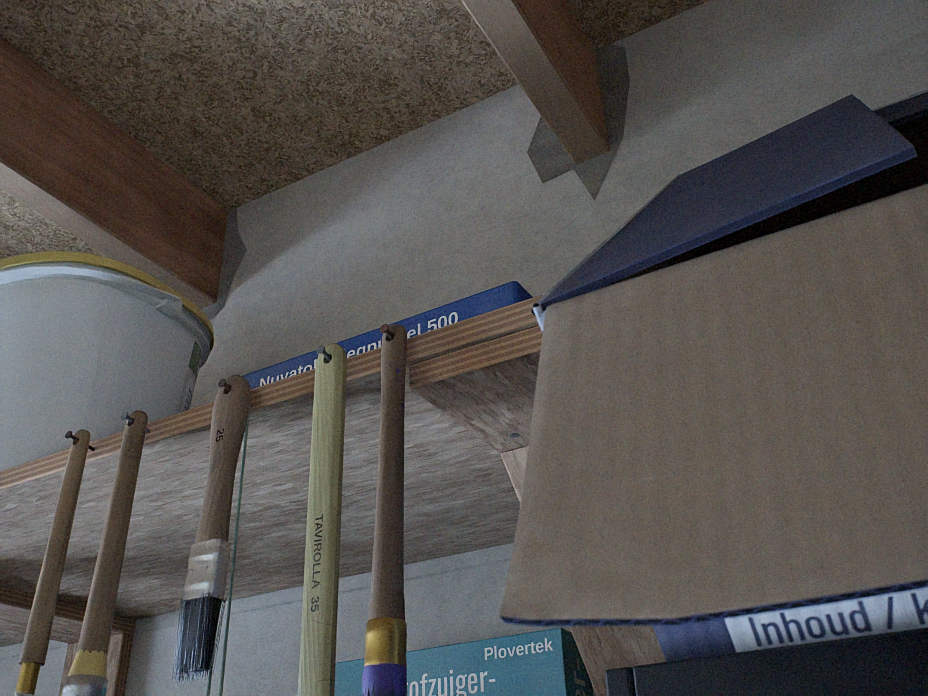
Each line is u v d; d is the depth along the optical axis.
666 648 0.372
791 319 0.275
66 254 0.912
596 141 1.062
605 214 1.041
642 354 0.296
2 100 1.086
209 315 1.329
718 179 0.516
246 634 1.042
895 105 0.651
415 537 0.893
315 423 0.582
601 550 0.246
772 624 0.352
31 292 0.902
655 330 0.302
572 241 1.049
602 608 0.233
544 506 0.268
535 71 0.966
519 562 0.254
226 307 1.319
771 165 0.446
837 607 0.341
